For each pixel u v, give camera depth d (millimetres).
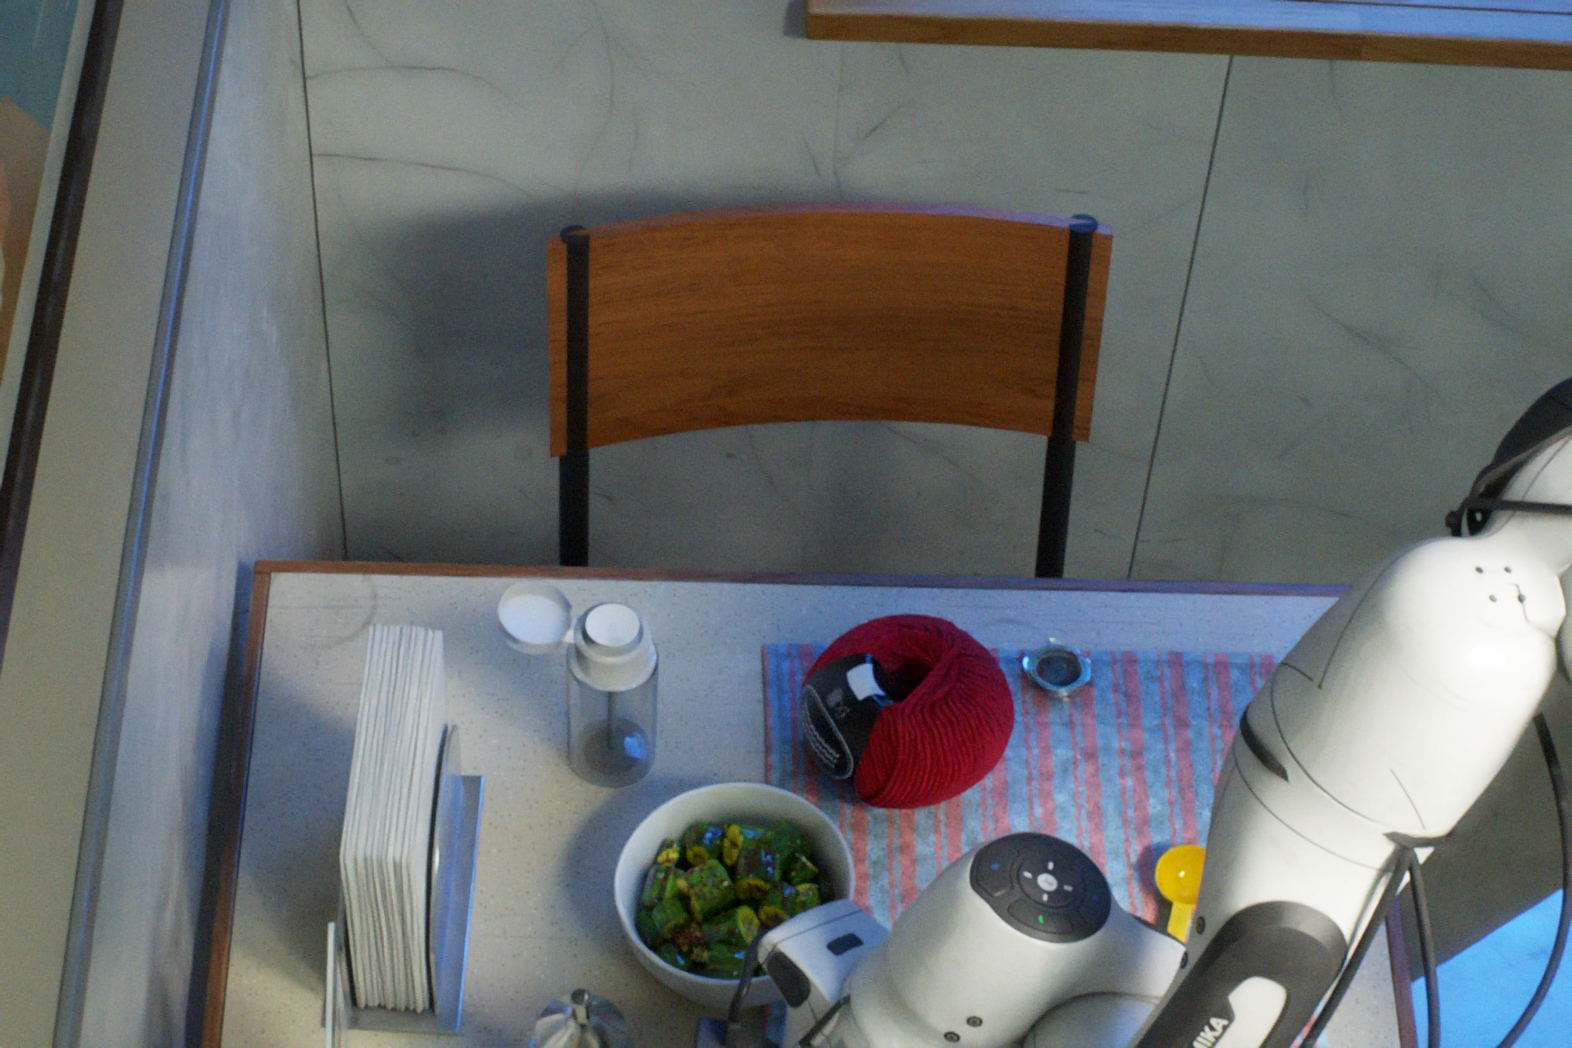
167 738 1841
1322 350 2687
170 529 1837
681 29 2411
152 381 1737
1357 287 2628
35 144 1314
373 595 2112
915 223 2280
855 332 2344
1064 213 2563
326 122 2482
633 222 2257
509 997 1932
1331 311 2650
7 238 1264
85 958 1529
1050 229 2275
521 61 2435
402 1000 1904
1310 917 1492
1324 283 2625
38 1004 1451
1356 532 2873
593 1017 1792
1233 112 2477
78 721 1547
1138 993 1644
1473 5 2390
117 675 1618
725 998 1879
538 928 1962
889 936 1671
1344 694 1451
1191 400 2736
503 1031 1917
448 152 2508
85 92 1404
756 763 2043
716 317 2320
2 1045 1368
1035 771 2043
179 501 1869
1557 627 1437
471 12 2396
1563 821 1580
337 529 2810
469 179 2531
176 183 1816
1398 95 2462
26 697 1414
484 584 2121
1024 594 2134
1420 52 2380
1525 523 1460
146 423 1719
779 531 2870
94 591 1585
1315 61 2435
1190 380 2716
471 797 2014
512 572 2128
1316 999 1509
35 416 1295
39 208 1328
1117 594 2138
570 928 1963
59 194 1365
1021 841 1635
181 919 1907
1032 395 2375
